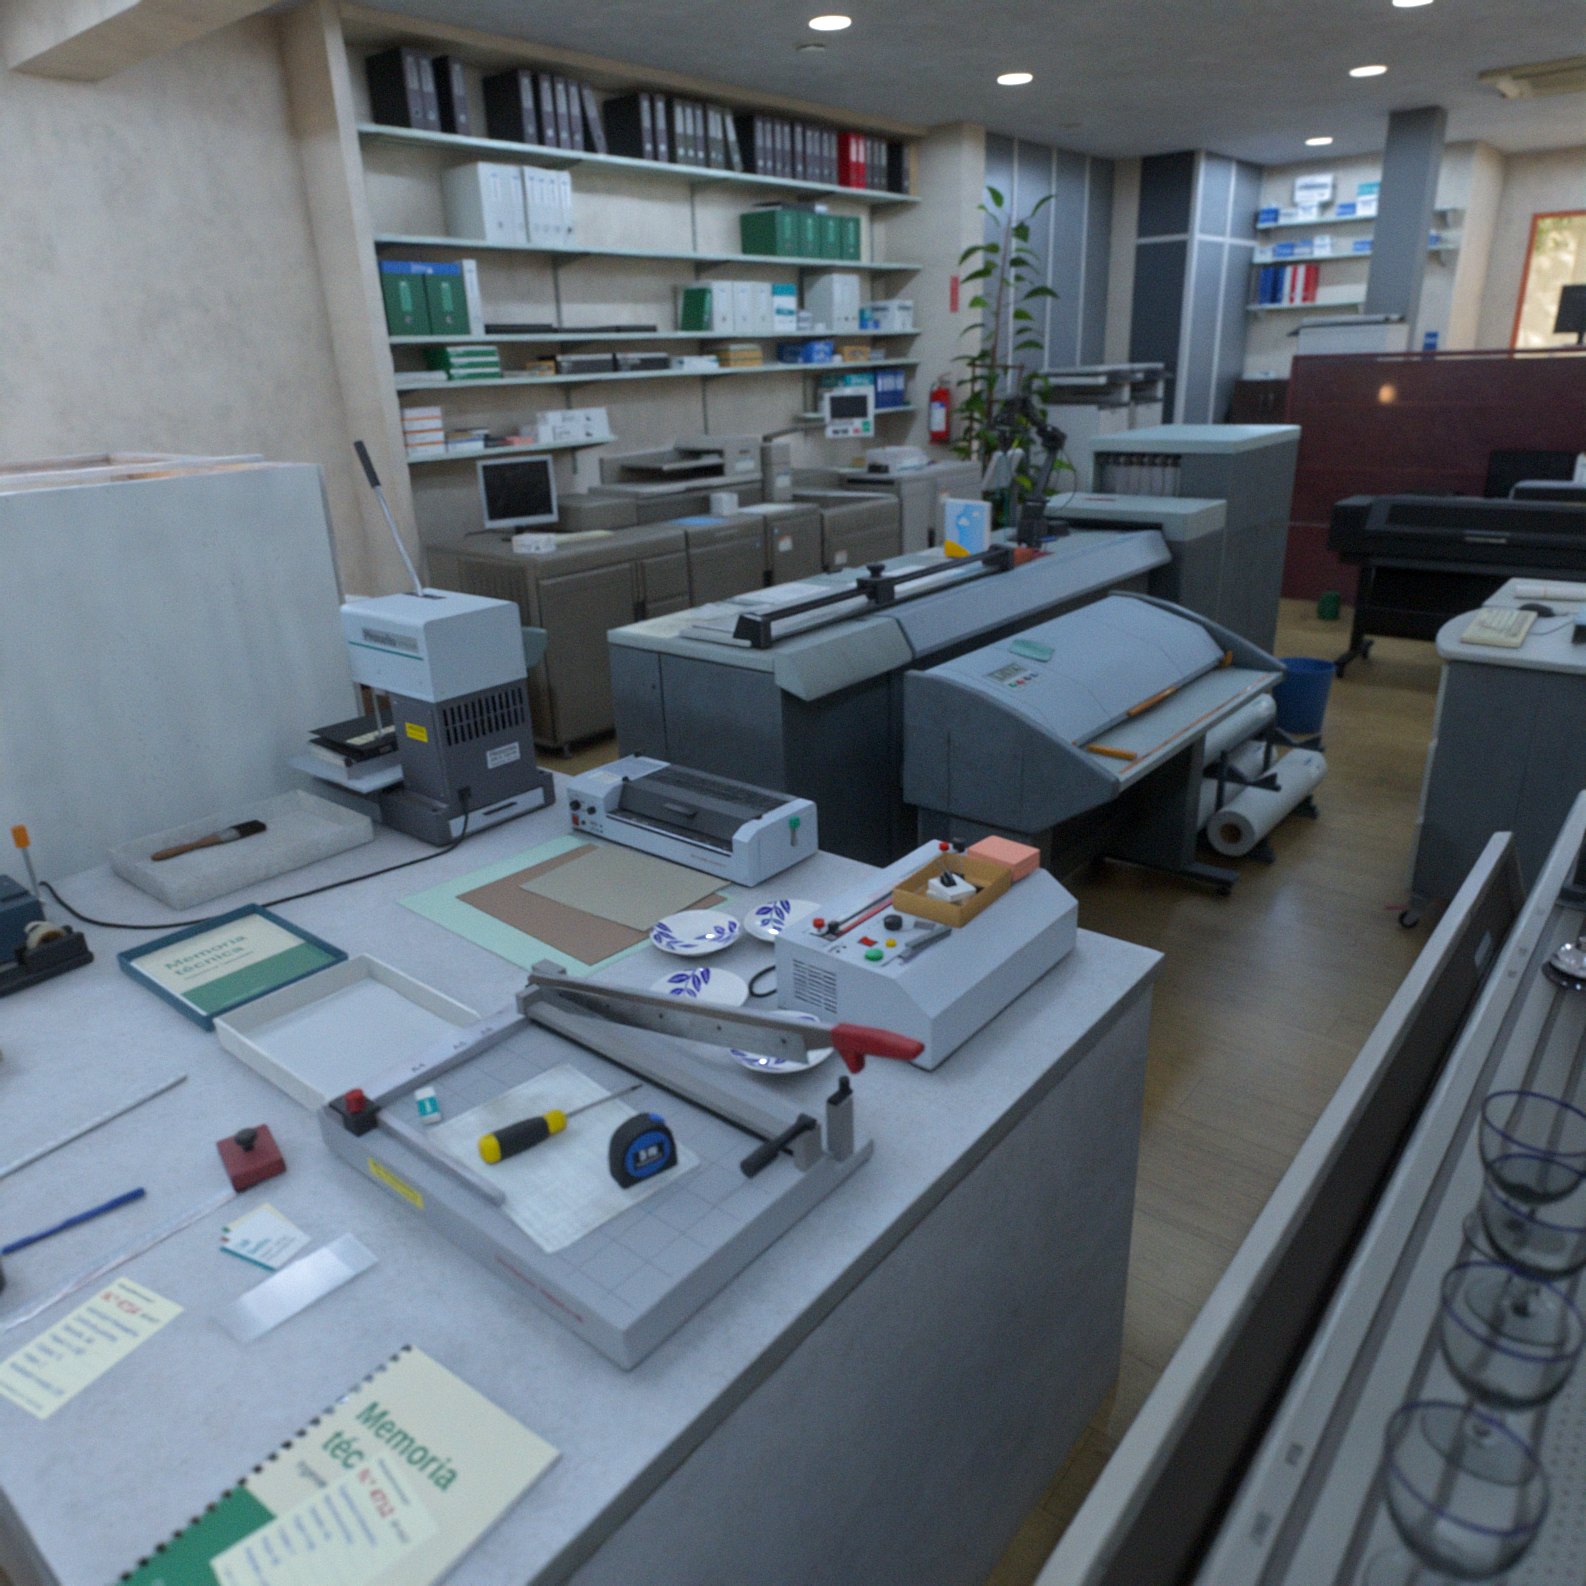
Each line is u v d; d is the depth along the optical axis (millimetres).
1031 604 3884
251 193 5120
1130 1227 1996
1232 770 4168
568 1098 1402
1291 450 5498
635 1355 1090
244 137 5051
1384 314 8644
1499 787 3398
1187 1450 1063
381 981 1796
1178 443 5054
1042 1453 1874
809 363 7774
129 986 1827
